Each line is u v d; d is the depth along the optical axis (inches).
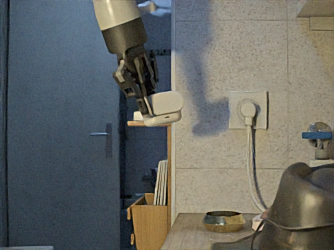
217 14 45.10
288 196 25.45
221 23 45.07
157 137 160.44
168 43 160.06
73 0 129.03
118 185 131.68
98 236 129.99
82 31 129.37
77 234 129.28
